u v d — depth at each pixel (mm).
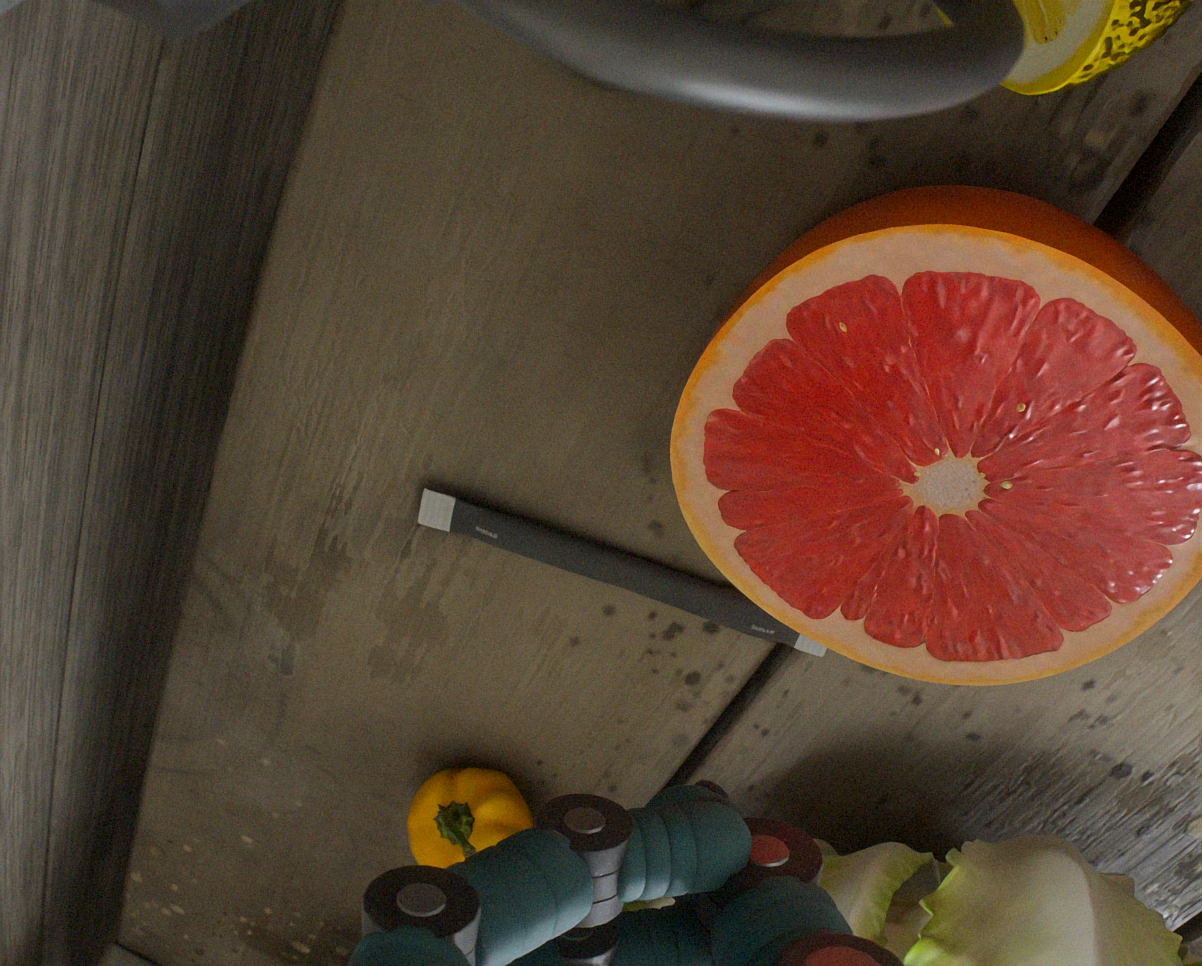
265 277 330
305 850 495
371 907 195
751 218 286
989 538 269
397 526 372
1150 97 247
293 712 440
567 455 340
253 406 357
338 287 325
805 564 285
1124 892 331
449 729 423
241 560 398
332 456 361
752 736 389
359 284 323
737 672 374
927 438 257
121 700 554
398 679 414
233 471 375
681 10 107
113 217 302
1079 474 253
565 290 310
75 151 263
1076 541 263
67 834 559
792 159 275
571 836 217
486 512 353
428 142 294
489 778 417
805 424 263
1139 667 337
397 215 308
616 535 353
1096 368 238
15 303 270
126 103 277
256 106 366
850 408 258
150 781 495
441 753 433
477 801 411
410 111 290
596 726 404
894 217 235
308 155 303
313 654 418
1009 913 317
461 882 203
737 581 293
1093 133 254
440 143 293
